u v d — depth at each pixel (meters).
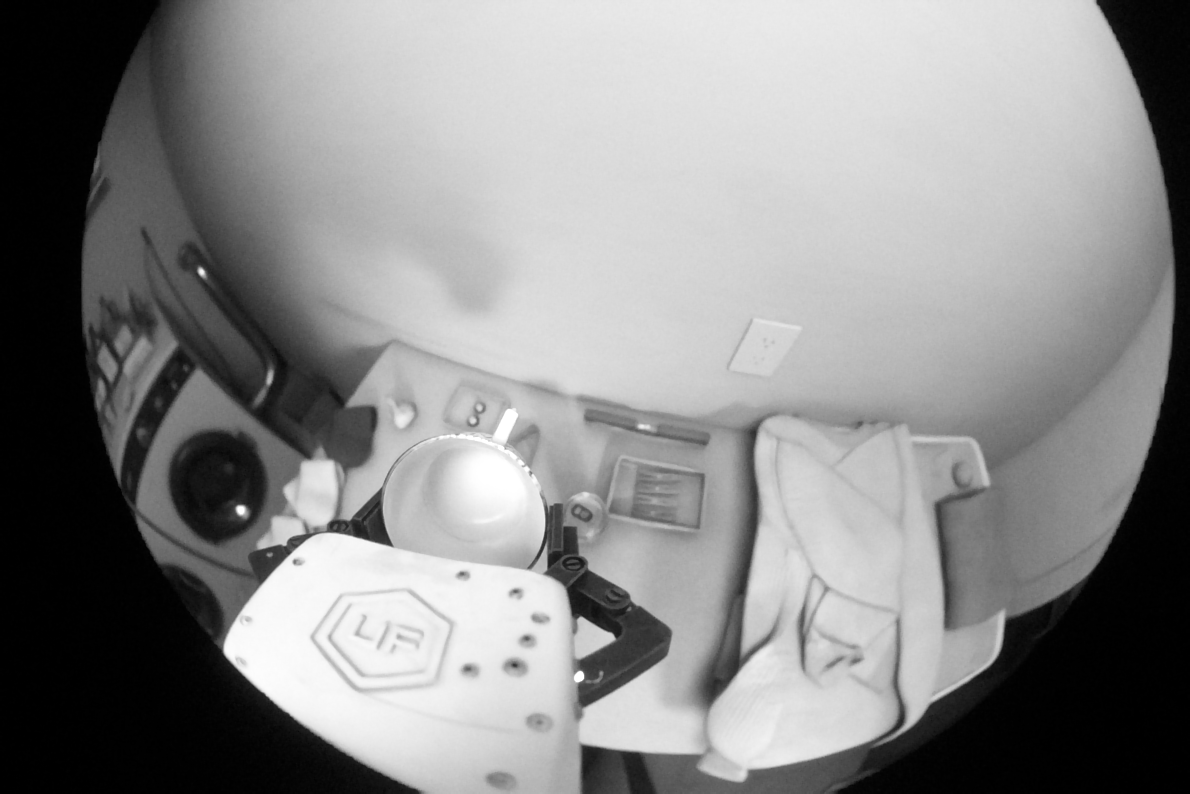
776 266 0.351
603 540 0.437
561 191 0.347
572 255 0.402
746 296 0.387
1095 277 0.193
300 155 0.375
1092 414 0.282
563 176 0.334
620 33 0.233
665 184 0.318
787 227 0.318
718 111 0.261
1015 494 0.483
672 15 0.216
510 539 0.154
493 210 0.380
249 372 1.176
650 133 0.288
